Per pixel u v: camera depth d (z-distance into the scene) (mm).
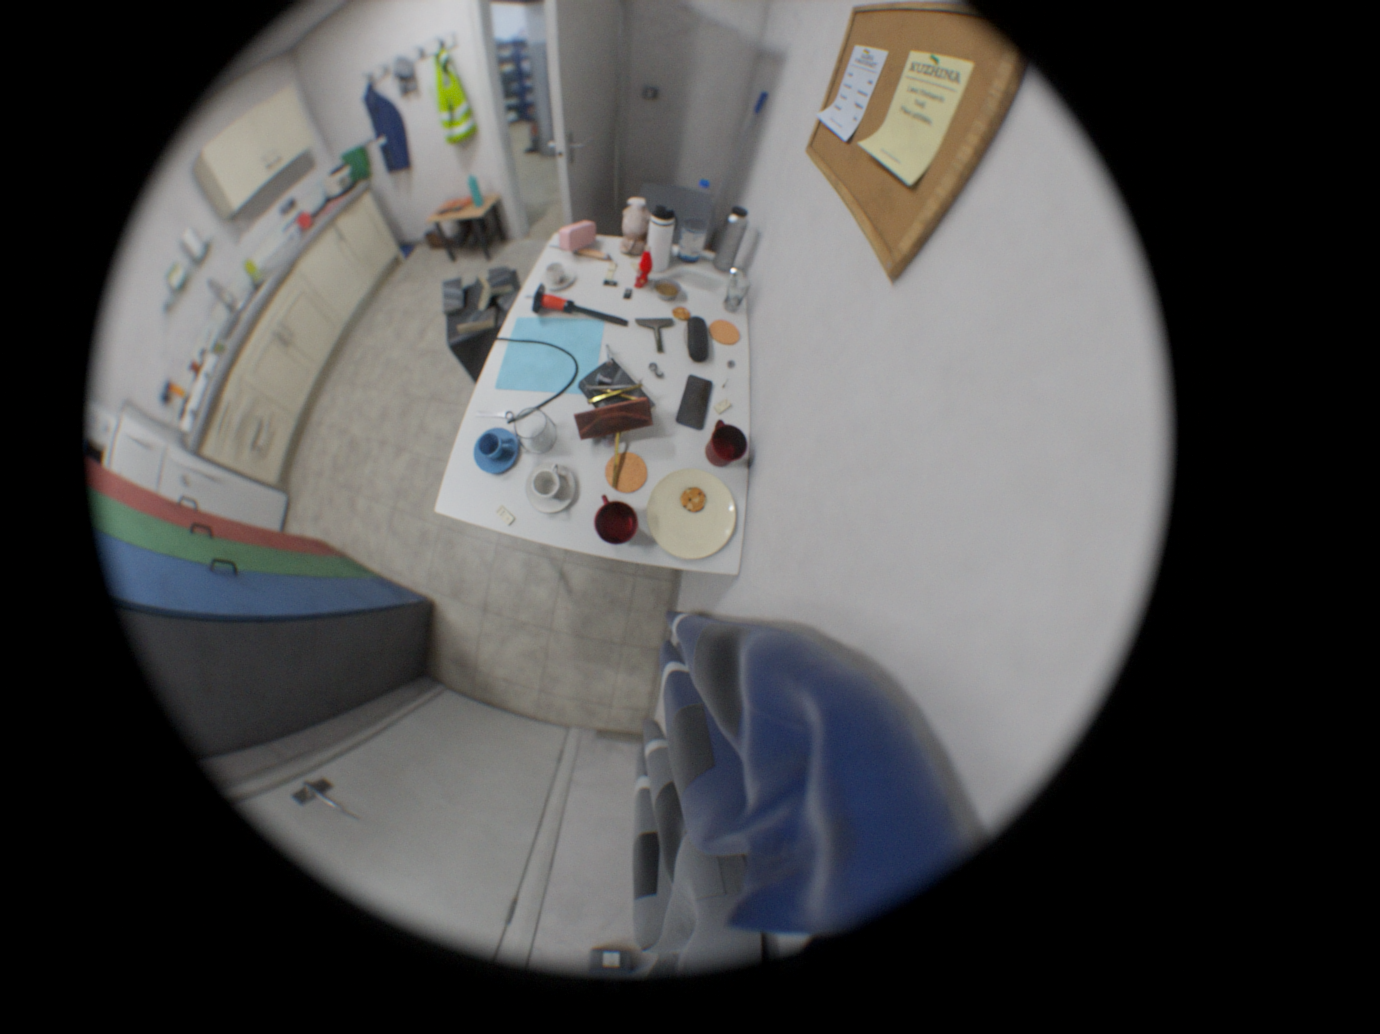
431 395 1590
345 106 688
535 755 735
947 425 193
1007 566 97
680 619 672
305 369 1344
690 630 563
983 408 149
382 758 385
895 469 263
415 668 967
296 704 288
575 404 790
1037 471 87
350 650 604
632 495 710
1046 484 76
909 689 139
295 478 1330
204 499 535
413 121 1041
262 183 512
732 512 684
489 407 778
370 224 1507
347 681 542
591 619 1220
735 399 814
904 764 62
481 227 1887
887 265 260
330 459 1405
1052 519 65
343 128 858
